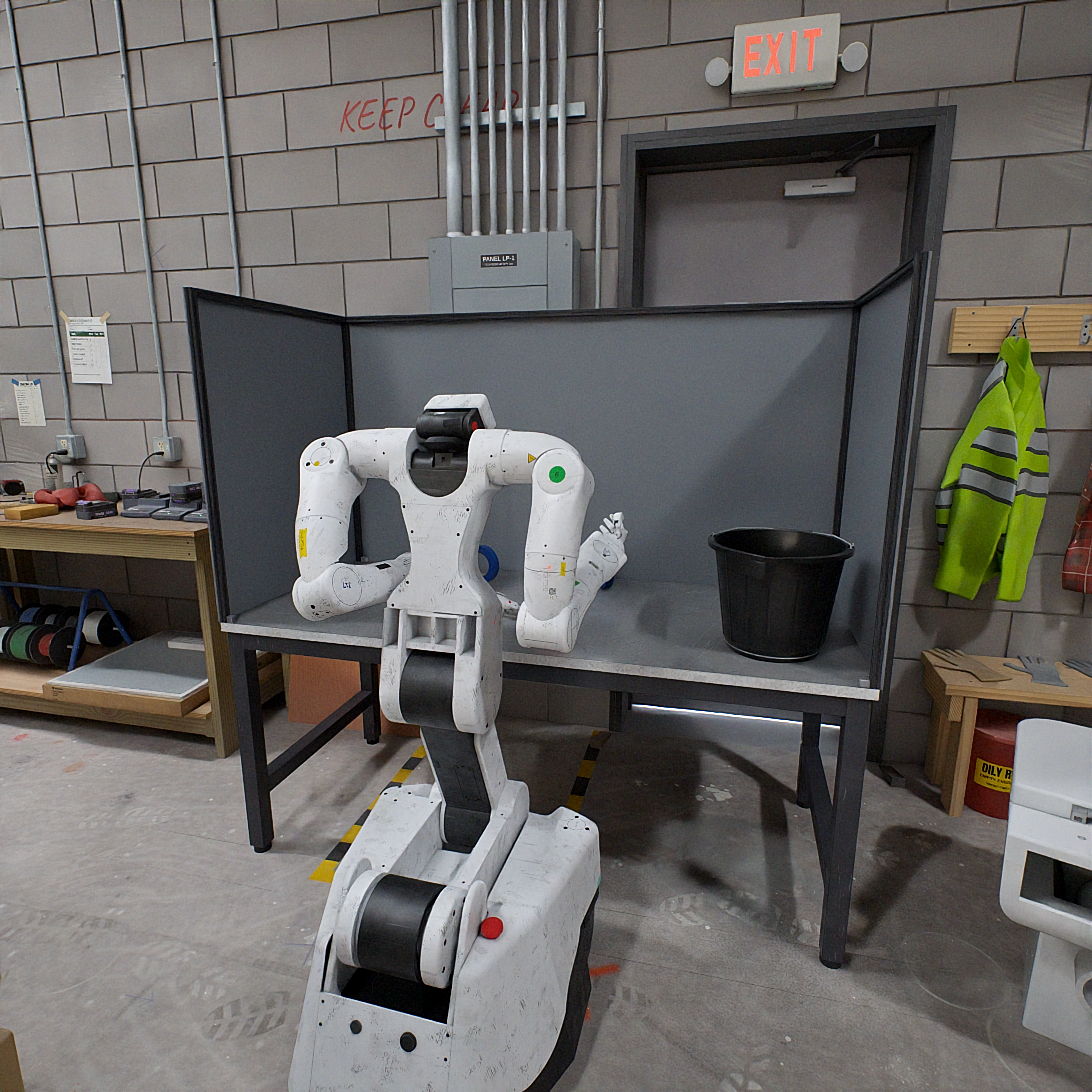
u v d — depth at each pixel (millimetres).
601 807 2242
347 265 2617
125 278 2862
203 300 1746
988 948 1673
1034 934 1514
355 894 1213
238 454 1901
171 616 3175
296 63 2503
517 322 2214
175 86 2634
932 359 2210
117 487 3095
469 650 1280
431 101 2415
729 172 2430
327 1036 1191
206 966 1622
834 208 2375
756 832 2114
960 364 2196
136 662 2771
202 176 2684
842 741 1503
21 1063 1388
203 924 1750
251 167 2628
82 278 2913
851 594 1825
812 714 2165
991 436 2115
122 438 3034
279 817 2191
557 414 2242
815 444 2054
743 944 1686
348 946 1179
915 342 1292
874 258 2377
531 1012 1243
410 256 2550
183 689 2518
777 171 2393
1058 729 1686
